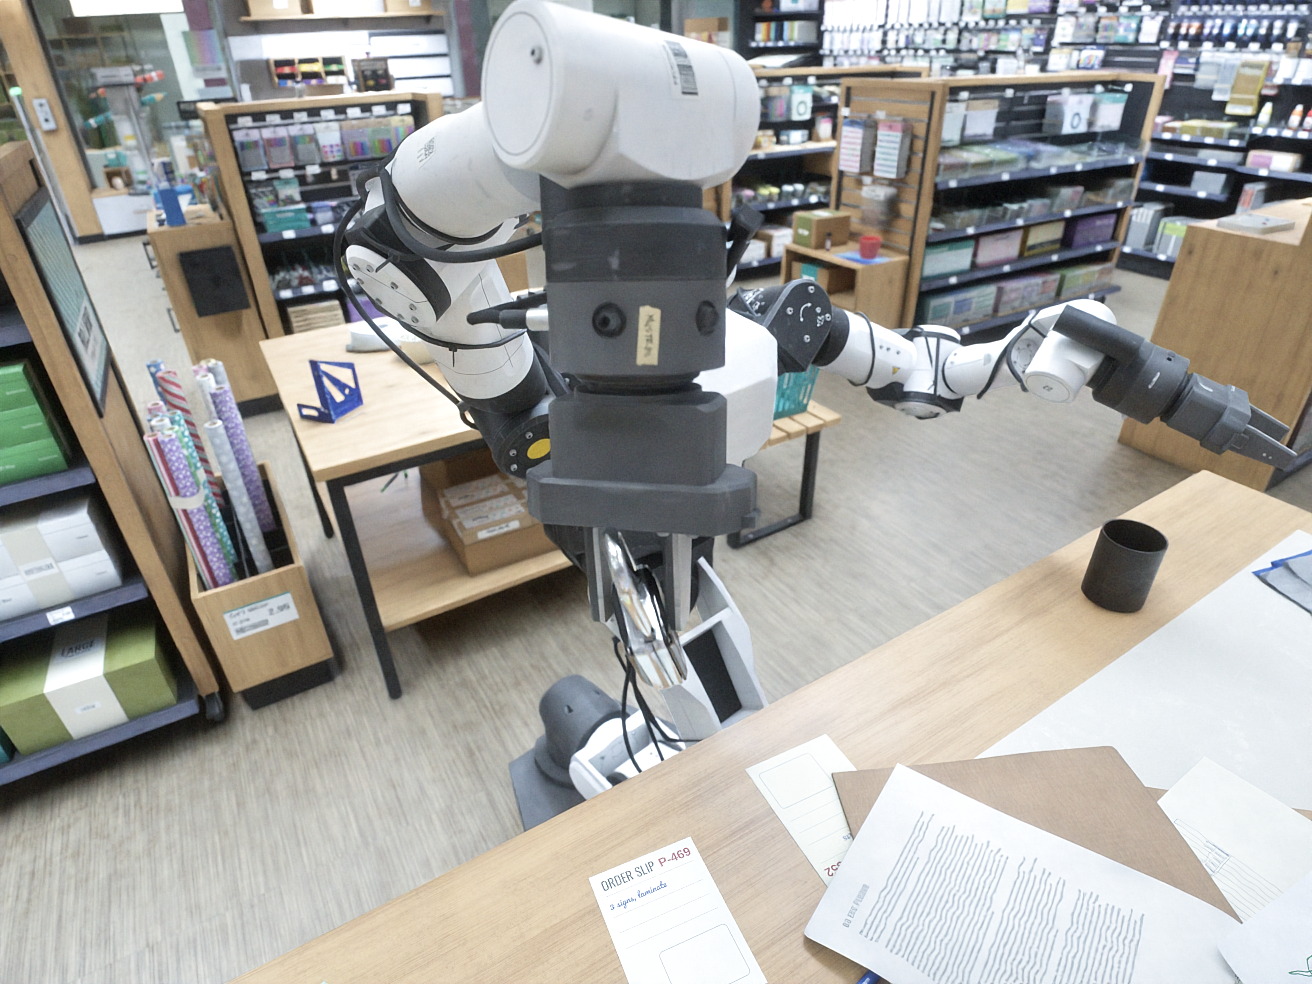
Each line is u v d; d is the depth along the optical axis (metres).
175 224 3.122
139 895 1.549
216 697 1.944
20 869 1.599
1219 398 0.824
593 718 1.498
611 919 0.616
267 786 1.788
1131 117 4.272
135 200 7.381
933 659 0.866
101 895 1.549
